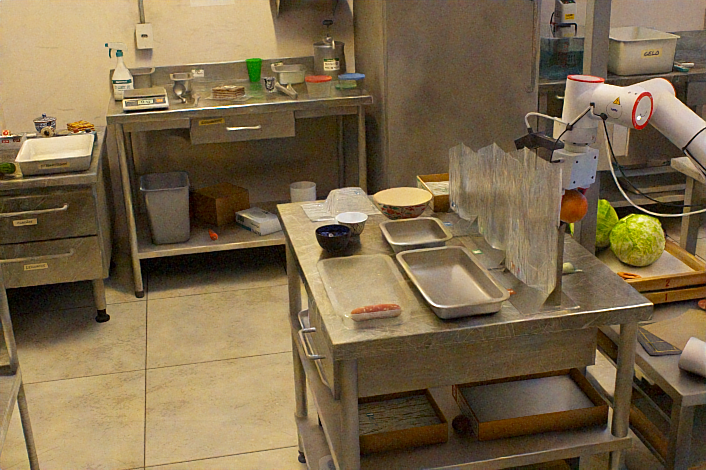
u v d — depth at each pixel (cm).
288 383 334.2
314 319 204.6
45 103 429.7
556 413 205.4
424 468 195.2
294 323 263.8
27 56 420.6
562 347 193.6
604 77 216.6
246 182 464.1
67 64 425.6
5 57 418.6
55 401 326.6
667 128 189.3
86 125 411.4
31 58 421.2
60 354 360.8
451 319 186.6
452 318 186.3
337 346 178.3
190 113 382.9
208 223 436.6
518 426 204.6
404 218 238.2
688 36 483.3
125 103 381.4
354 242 229.6
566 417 206.3
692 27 485.6
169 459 290.6
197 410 318.2
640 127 186.4
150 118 380.2
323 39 431.1
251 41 439.8
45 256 350.8
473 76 392.6
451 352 188.2
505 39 389.8
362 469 195.6
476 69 391.8
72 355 359.7
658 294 246.9
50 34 419.3
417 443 202.8
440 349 187.3
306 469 283.5
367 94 399.1
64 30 420.0
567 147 197.5
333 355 179.0
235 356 355.1
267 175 465.1
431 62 386.5
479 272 201.5
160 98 385.8
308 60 446.2
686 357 209.9
